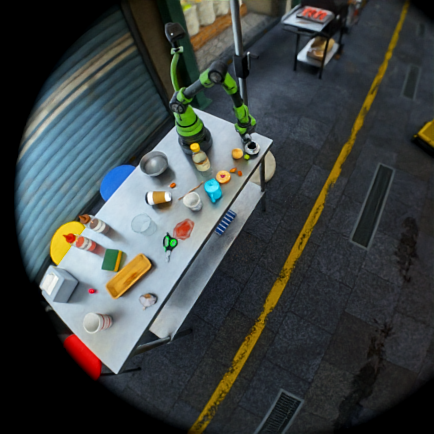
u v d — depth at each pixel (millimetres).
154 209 1015
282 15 3613
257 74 2951
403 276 1781
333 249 1897
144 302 791
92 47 1404
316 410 1369
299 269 1827
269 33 3469
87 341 758
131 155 2296
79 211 1984
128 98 1950
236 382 1468
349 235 1950
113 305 828
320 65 2774
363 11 3985
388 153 2344
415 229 1962
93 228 901
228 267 1840
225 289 1764
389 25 3734
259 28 3556
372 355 1527
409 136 2455
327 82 2869
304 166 2276
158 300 841
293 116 2588
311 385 1452
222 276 1809
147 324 800
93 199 2068
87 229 972
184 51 2011
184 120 976
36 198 1519
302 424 1324
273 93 2770
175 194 1049
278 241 1933
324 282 1779
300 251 1891
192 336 1608
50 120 1390
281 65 3042
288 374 1490
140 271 887
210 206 1019
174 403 1386
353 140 2423
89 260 908
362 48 3282
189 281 1399
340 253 1881
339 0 2094
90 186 1991
